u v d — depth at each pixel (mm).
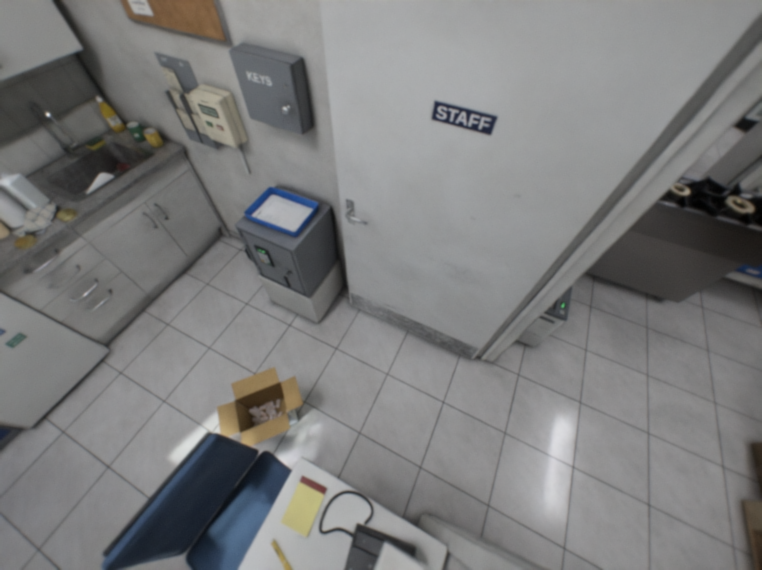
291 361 2133
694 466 1812
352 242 1742
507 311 1572
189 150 2055
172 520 1031
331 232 1931
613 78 729
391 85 980
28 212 1581
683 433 1913
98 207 1713
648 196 921
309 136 1484
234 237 2770
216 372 2081
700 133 763
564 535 1623
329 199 1773
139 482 1724
